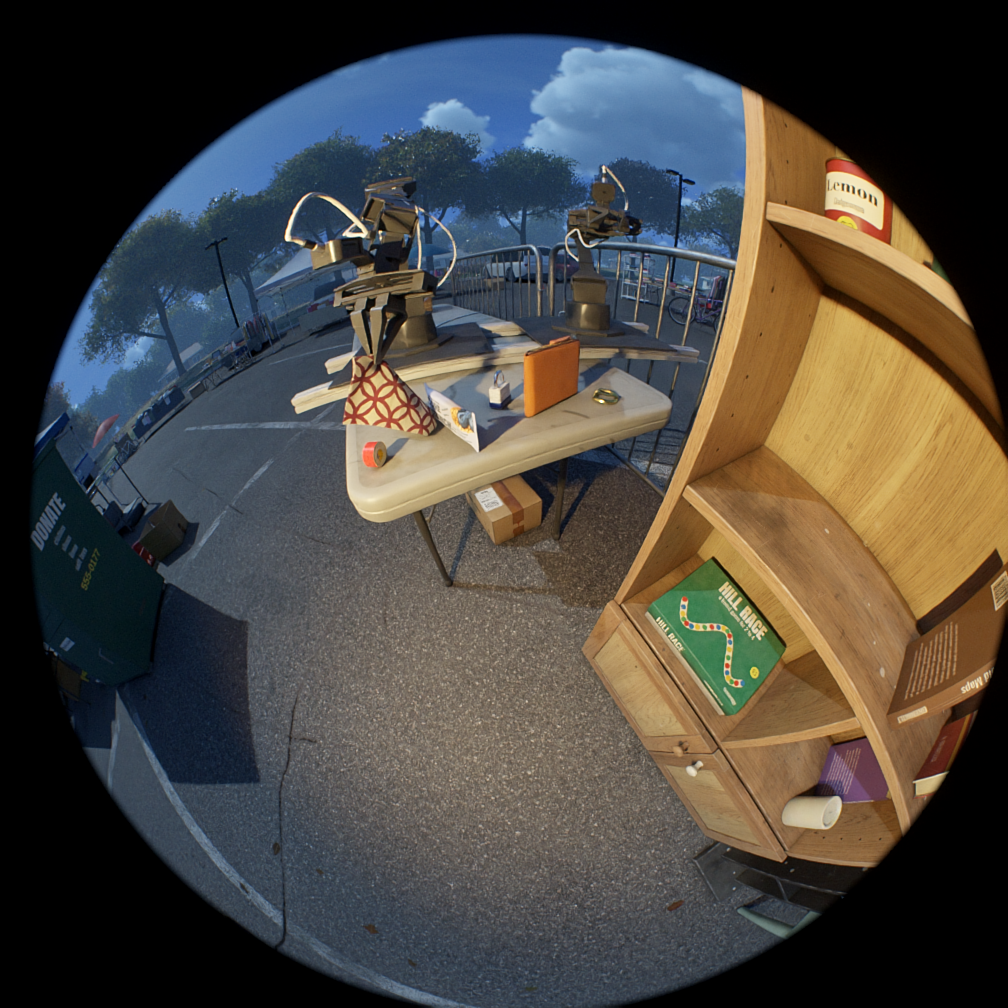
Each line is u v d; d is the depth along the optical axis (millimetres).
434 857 454
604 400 473
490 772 662
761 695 402
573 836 513
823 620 187
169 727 458
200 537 1260
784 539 257
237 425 2435
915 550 149
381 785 603
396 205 199
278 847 328
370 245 220
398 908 286
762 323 171
